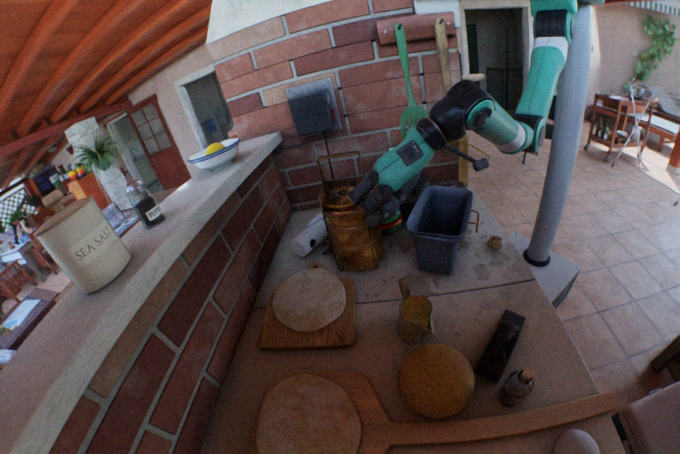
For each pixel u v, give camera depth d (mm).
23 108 1815
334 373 425
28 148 2813
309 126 733
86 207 233
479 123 383
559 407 267
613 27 2607
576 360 319
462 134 393
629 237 1372
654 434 365
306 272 654
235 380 454
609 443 198
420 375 338
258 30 643
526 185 2310
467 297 503
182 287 404
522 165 2678
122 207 3906
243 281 605
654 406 427
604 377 796
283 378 434
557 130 813
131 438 230
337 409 363
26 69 1199
